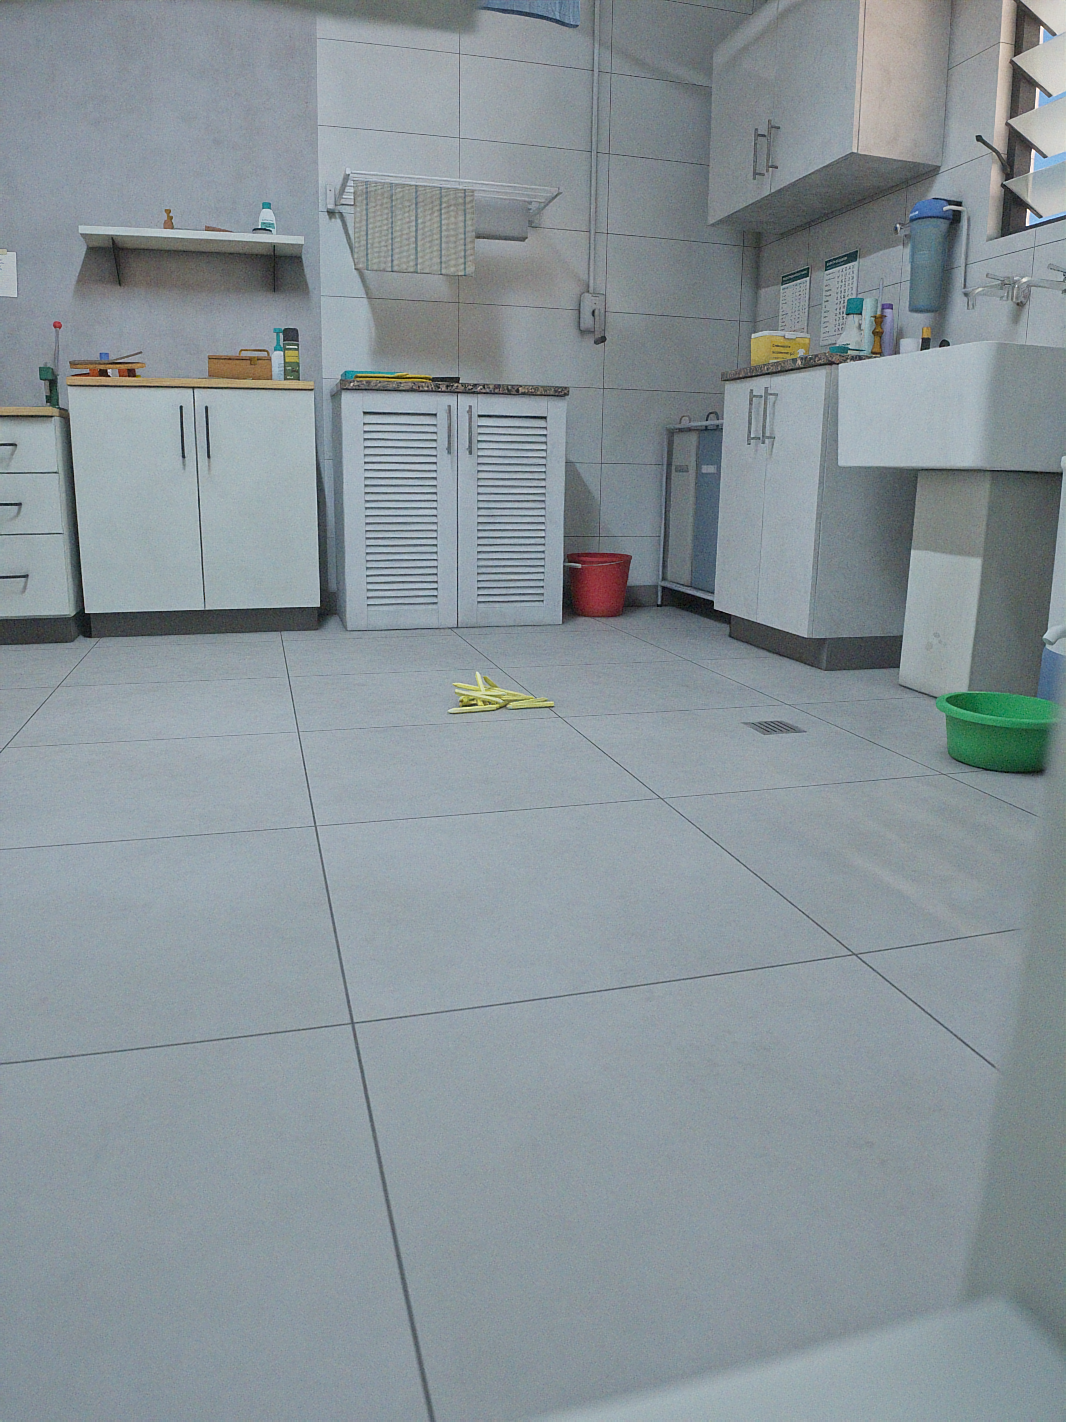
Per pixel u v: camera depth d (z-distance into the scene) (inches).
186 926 47.83
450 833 60.94
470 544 138.14
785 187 126.20
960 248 112.33
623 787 70.35
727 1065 37.16
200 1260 27.22
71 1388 22.94
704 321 157.71
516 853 57.91
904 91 110.84
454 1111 34.25
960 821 64.07
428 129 139.80
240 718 88.09
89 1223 28.42
